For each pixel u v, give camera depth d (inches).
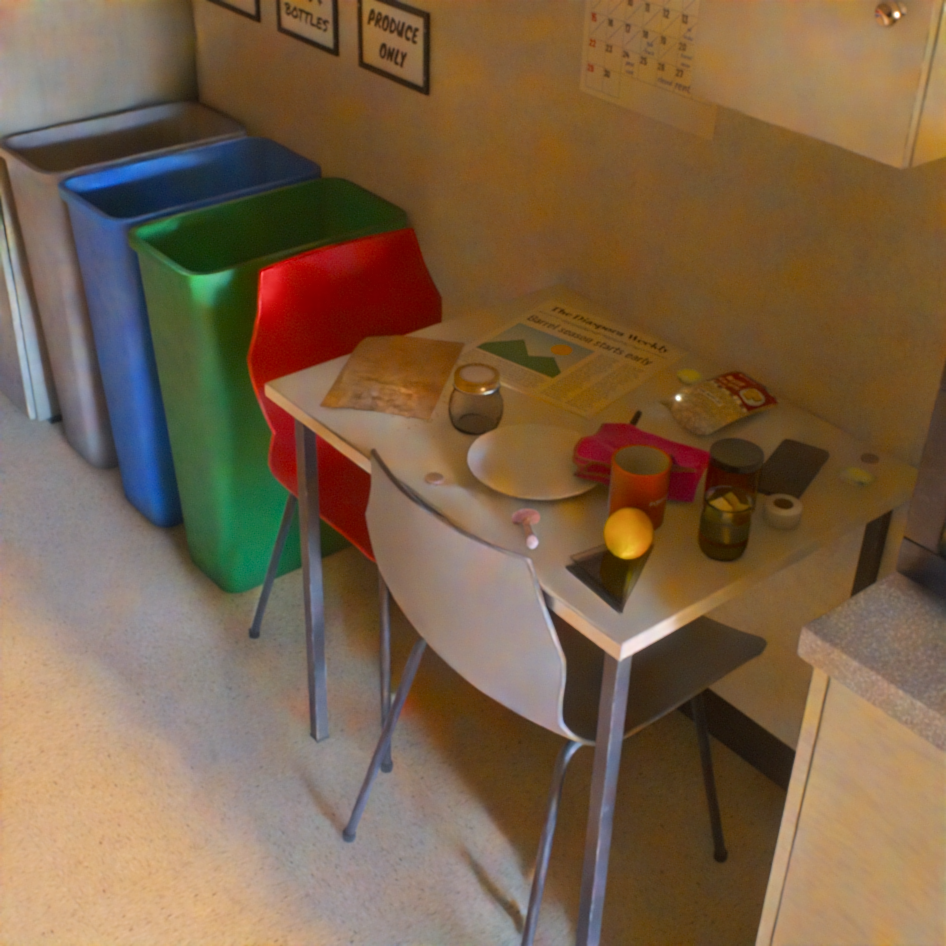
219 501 110.19
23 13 117.95
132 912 88.59
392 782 98.56
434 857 92.95
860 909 62.96
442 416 83.23
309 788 97.88
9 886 90.07
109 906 88.94
